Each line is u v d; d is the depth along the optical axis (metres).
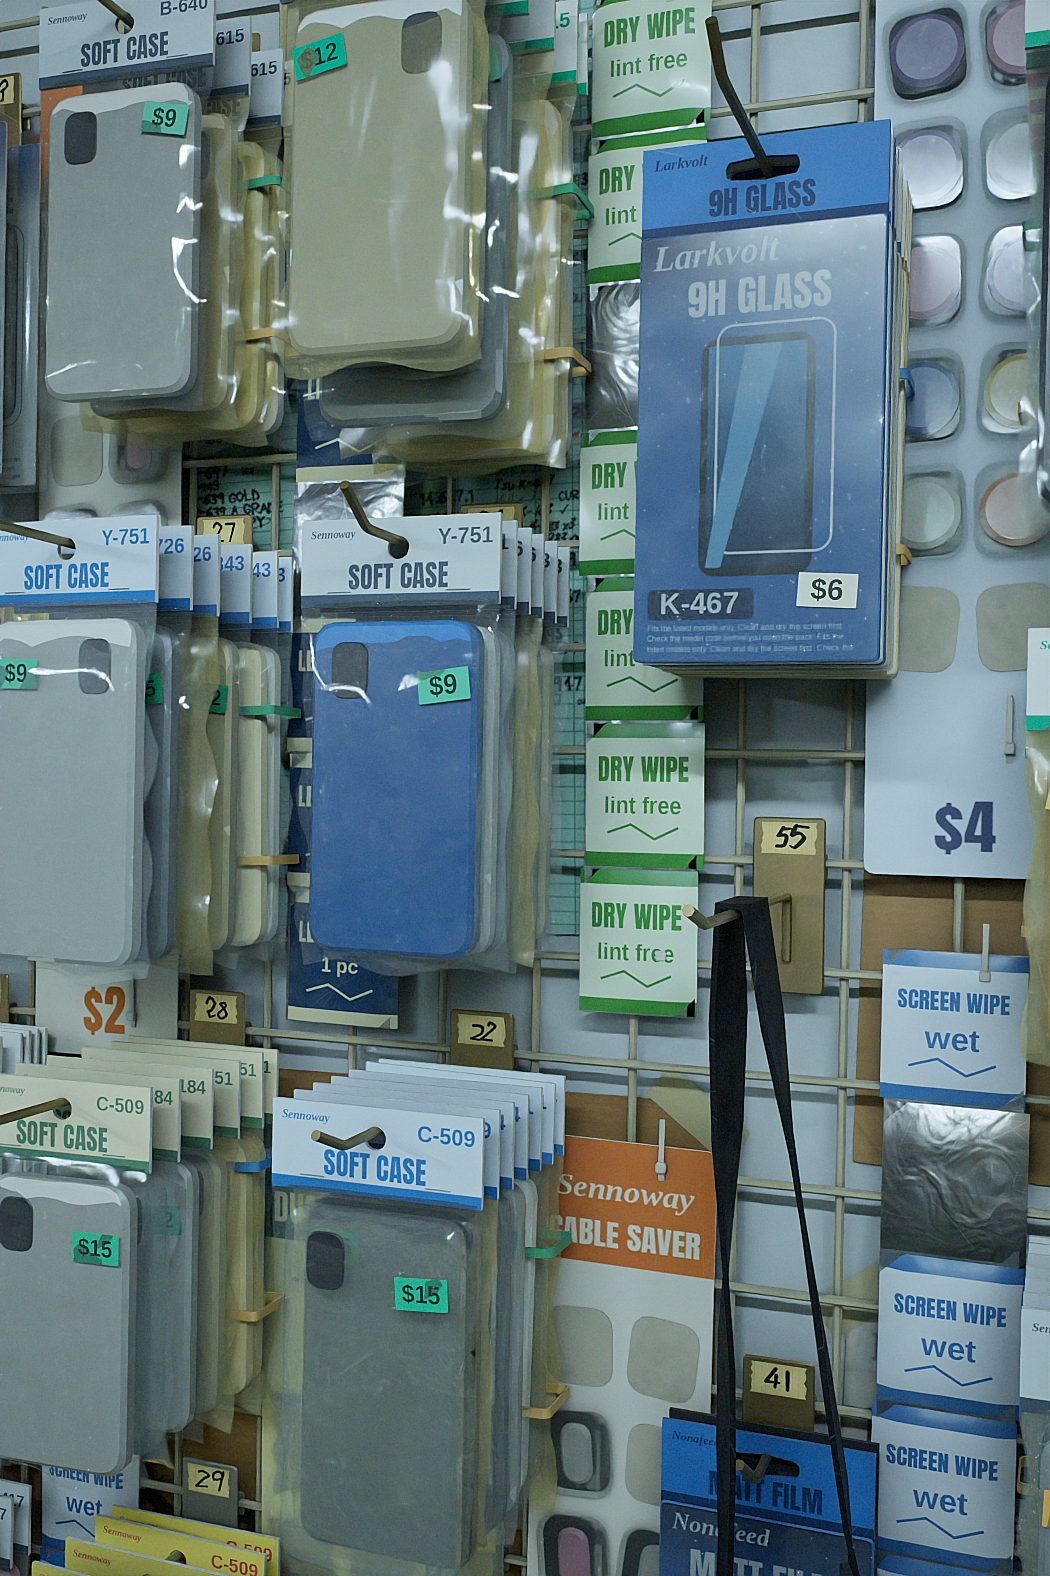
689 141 0.647
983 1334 0.608
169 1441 0.765
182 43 0.636
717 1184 0.547
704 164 0.564
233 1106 0.673
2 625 0.625
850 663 0.555
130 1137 0.611
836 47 0.650
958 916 0.619
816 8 0.653
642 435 0.571
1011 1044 0.606
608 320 0.659
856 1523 0.604
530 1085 0.648
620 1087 0.685
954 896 0.621
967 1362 0.610
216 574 0.641
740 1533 0.619
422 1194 0.576
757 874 0.641
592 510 0.663
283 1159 0.595
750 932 0.530
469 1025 0.685
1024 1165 0.605
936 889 0.636
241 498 0.748
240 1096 0.674
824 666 0.573
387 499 0.697
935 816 0.617
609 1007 0.664
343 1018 0.707
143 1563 0.687
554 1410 0.646
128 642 0.599
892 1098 0.623
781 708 0.659
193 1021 0.735
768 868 0.639
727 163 0.561
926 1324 0.615
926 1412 0.619
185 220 0.631
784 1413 0.638
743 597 0.557
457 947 0.577
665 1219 0.656
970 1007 0.610
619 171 0.656
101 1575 0.696
